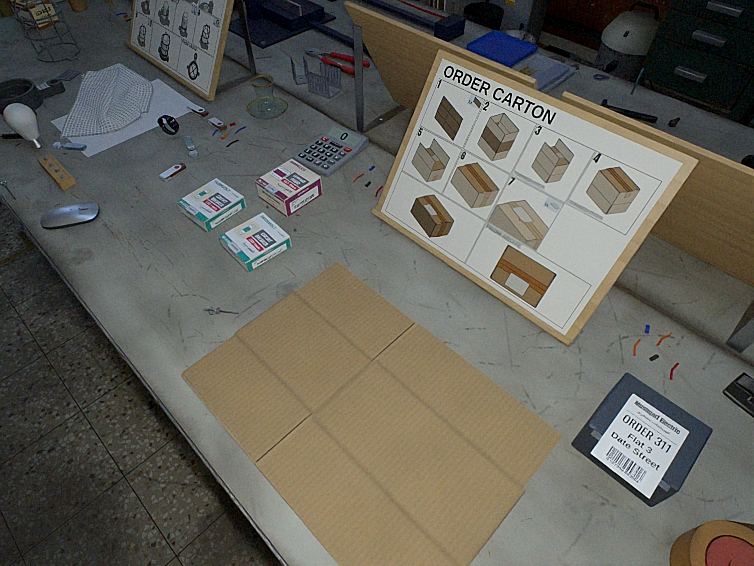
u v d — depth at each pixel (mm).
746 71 2013
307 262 901
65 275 881
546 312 794
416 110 883
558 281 773
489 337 795
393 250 920
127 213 987
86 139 1150
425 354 766
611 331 802
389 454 665
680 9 2057
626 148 685
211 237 942
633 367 759
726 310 829
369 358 762
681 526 614
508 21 3009
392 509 620
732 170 638
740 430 694
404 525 608
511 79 770
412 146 899
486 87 795
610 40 2524
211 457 670
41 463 1476
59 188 1037
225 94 1280
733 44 1994
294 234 947
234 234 908
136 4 1387
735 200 687
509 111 778
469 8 2946
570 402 722
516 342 789
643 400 643
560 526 614
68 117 1204
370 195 1021
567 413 711
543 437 680
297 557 592
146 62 1392
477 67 800
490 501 626
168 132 1164
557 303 780
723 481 649
